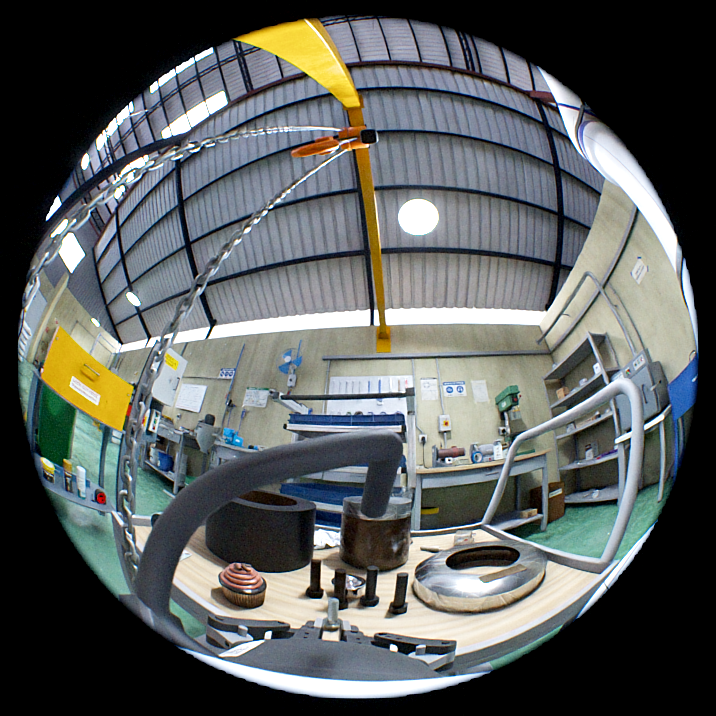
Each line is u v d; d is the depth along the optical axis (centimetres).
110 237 255.6
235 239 20.1
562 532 70.6
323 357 291.8
